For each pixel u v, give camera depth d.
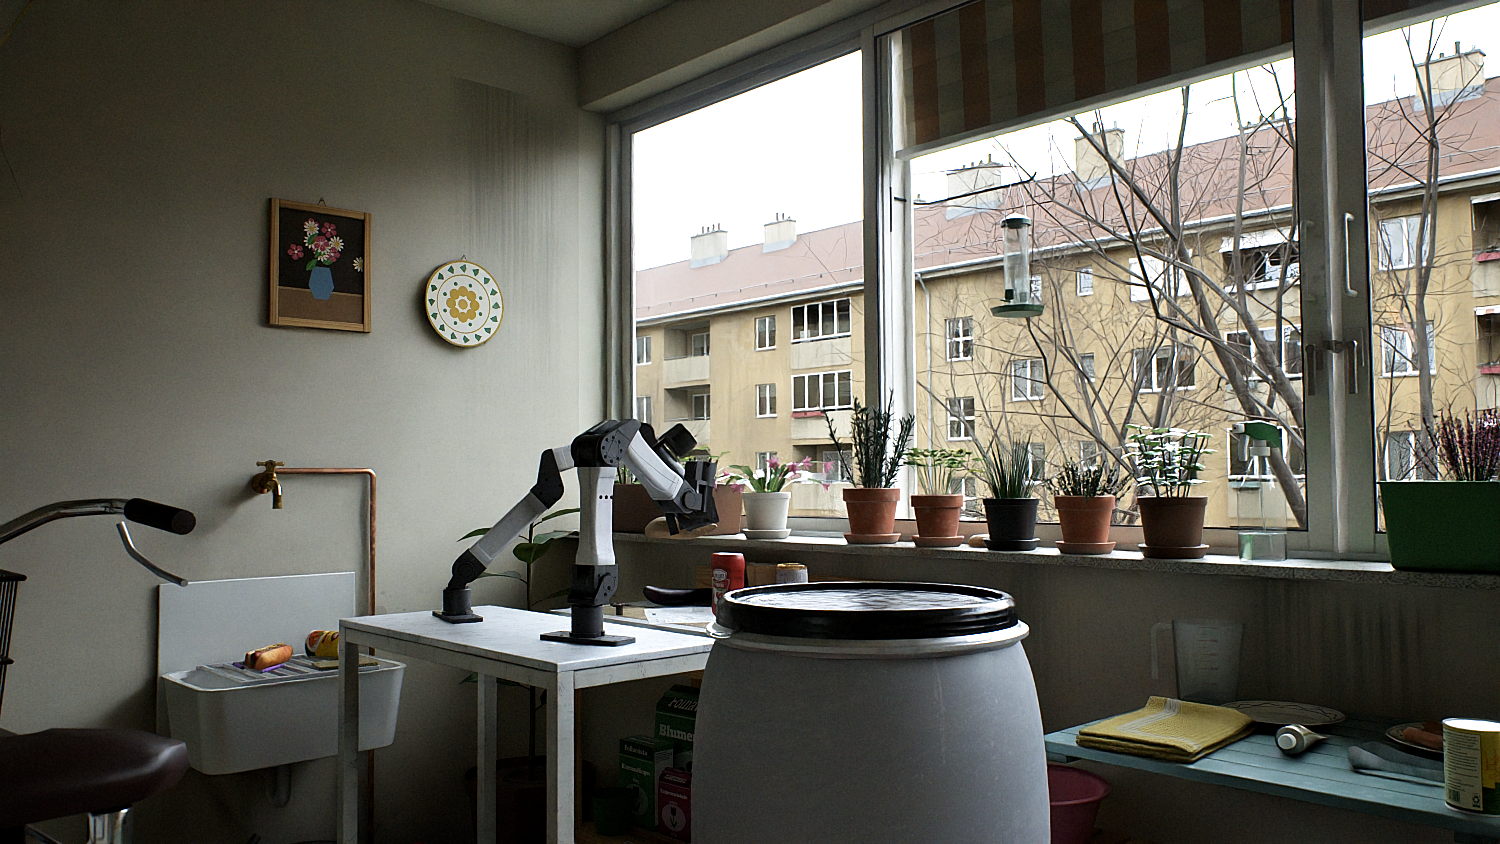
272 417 3.065
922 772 1.392
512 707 3.525
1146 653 2.268
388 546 3.272
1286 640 2.071
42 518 1.471
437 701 3.357
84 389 2.764
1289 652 2.067
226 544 2.973
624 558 3.531
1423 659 1.908
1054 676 2.418
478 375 3.488
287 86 3.125
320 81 3.188
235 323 3.009
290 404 3.098
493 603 3.494
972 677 1.445
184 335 2.922
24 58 2.705
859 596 1.728
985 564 2.553
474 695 3.439
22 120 2.697
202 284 2.957
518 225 3.604
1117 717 1.844
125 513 1.468
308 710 2.753
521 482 3.576
